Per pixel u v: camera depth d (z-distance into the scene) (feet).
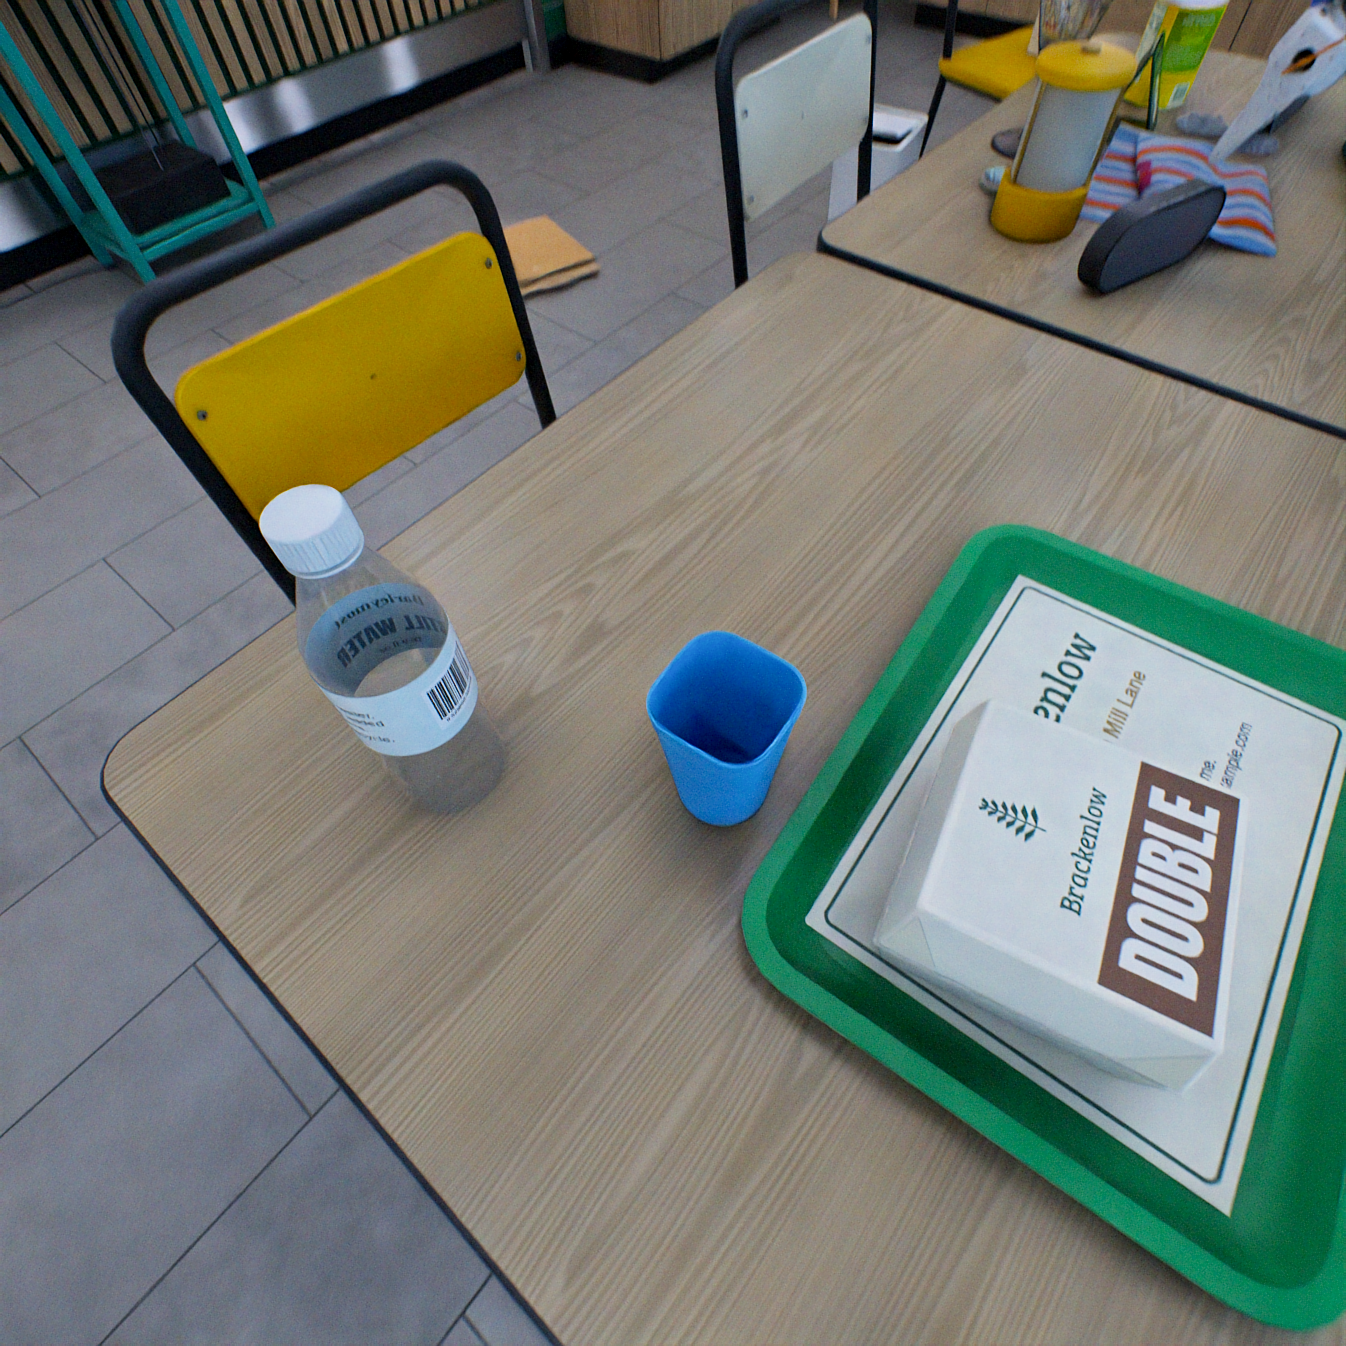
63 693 4.544
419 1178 1.073
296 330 2.204
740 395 2.077
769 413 2.029
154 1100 3.288
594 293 6.945
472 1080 1.139
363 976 1.230
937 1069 1.075
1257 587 1.639
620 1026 1.176
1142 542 1.723
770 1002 1.190
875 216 2.631
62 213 7.194
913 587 1.667
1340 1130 1.029
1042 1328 0.961
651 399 2.079
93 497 5.546
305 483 2.430
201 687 1.568
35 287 7.310
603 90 9.738
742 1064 1.141
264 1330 2.840
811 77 3.477
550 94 9.715
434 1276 2.917
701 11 9.498
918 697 1.483
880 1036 1.101
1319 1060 1.102
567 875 1.317
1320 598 1.617
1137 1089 1.098
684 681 1.236
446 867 1.331
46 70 6.588
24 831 4.035
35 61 6.508
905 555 1.722
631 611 1.651
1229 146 1.946
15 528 5.381
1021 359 2.133
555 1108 1.115
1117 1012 0.932
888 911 1.109
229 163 8.172
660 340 6.483
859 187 4.164
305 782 1.435
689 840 1.347
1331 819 1.323
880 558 1.719
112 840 3.991
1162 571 1.672
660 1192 1.053
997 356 2.145
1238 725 1.434
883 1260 1.004
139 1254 2.981
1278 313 2.225
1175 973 0.941
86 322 6.920
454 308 2.543
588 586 1.696
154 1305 2.890
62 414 6.134
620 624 1.631
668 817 1.373
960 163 2.846
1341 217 2.532
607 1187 1.058
